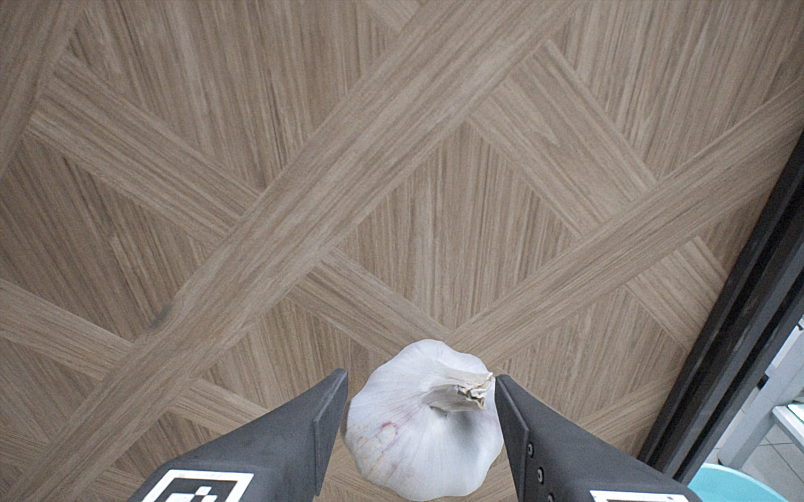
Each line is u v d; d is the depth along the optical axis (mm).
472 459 140
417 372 147
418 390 140
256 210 157
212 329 188
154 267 169
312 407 113
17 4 119
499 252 170
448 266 173
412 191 154
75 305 178
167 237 162
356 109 138
